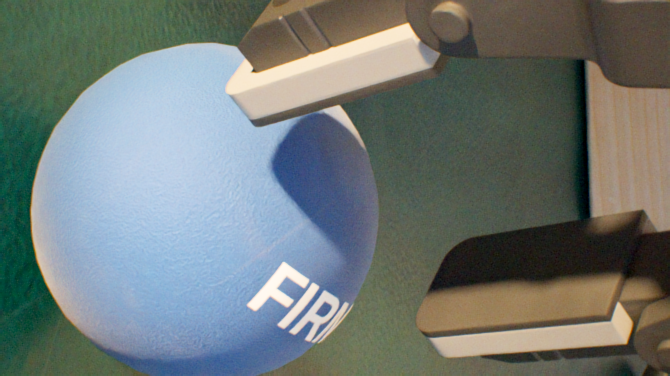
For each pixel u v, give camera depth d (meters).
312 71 0.158
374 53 0.150
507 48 0.139
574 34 0.134
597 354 0.183
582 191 0.634
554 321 0.175
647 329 0.166
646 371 0.715
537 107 0.554
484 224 0.474
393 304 0.382
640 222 0.180
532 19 0.135
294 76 0.160
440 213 0.428
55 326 0.223
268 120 0.169
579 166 0.631
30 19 0.222
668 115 0.617
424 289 0.408
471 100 0.466
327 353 0.334
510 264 0.191
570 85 0.619
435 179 0.427
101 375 0.236
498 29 0.138
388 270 0.379
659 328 0.164
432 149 0.426
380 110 0.382
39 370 0.218
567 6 0.131
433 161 0.426
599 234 0.184
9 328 0.211
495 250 0.197
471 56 0.143
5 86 0.214
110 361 0.239
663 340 0.166
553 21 0.133
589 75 0.635
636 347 0.170
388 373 0.375
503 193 0.503
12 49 0.217
